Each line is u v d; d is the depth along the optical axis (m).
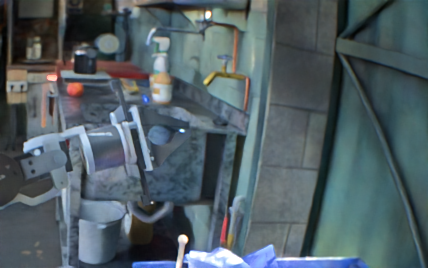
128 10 2.930
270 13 1.153
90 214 2.112
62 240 2.200
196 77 1.895
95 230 1.920
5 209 2.969
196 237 2.017
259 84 1.309
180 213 2.250
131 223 2.168
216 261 0.725
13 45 4.168
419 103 0.911
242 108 1.457
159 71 1.789
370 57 1.035
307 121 1.314
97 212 2.112
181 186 1.523
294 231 1.508
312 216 1.510
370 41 1.069
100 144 0.579
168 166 1.484
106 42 3.105
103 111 1.708
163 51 1.767
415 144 0.957
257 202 1.438
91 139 0.580
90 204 2.094
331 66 1.224
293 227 1.499
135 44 3.116
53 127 4.038
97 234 1.931
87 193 1.509
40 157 0.554
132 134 0.600
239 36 1.407
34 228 2.731
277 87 1.252
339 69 1.249
